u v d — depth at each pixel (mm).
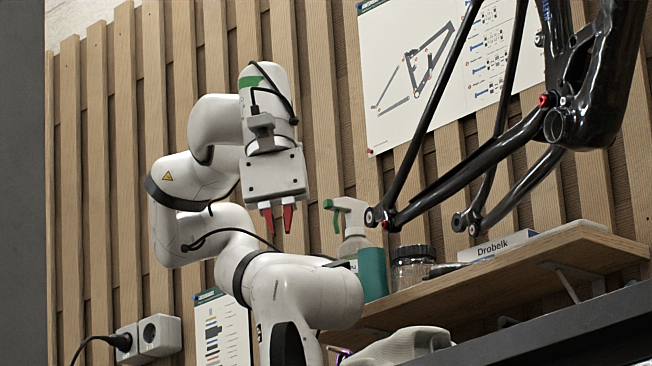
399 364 2121
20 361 794
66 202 3838
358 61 3271
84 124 3883
